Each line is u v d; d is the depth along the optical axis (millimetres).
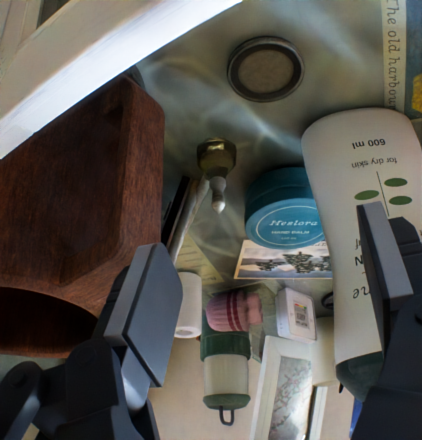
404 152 282
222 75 297
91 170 204
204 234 483
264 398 743
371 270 96
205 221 460
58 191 187
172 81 300
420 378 62
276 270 545
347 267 257
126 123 184
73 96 118
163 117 205
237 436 1522
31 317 245
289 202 354
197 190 372
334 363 659
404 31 257
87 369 87
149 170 178
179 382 1738
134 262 118
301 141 333
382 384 63
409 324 71
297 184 358
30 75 116
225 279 586
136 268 115
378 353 216
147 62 285
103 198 205
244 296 581
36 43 120
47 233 175
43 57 114
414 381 62
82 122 204
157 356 107
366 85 302
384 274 85
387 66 284
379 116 301
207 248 511
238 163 380
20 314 244
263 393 744
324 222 288
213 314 576
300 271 549
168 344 116
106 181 210
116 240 150
